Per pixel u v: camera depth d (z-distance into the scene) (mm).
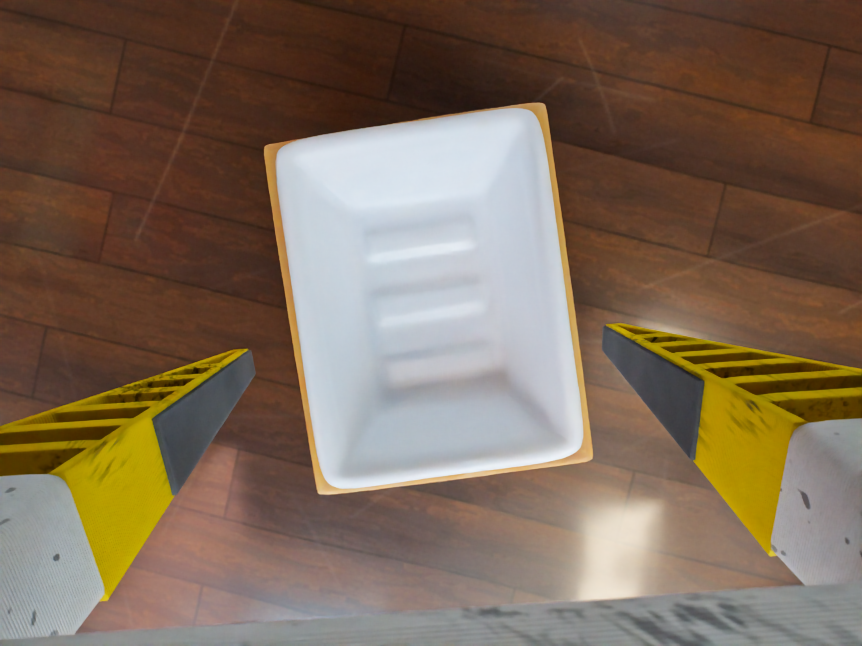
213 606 205
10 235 201
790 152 195
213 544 204
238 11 197
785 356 93
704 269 197
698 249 196
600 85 195
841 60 193
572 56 195
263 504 203
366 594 203
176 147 199
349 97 197
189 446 96
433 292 174
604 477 200
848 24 193
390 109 197
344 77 197
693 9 193
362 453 158
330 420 152
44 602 60
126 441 78
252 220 199
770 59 194
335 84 197
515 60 195
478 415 168
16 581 56
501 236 168
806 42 193
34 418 87
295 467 202
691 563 201
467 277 176
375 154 153
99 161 200
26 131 200
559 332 149
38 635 59
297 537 203
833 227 195
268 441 202
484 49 195
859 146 194
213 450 203
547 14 195
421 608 203
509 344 172
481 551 202
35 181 200
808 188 195
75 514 66
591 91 195
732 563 200
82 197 200
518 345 167
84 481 68
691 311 197
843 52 193
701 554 200
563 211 197
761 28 193
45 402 203
